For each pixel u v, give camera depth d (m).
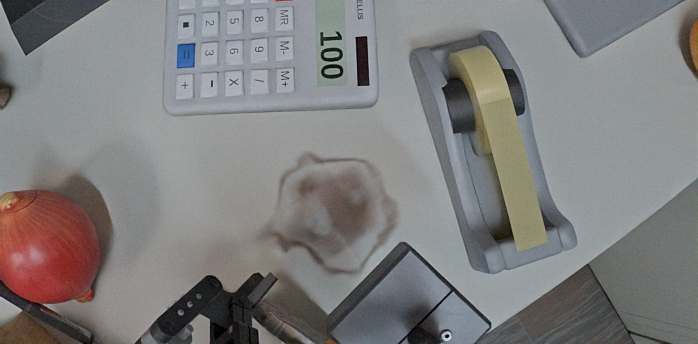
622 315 0.990
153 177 0.403
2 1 0.420
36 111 0.413
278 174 0.403
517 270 0.389
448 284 0.204
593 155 0.401
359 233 0.395
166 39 0.407
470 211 0.365
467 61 0.346
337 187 0.400
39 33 0.420
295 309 0.387
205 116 0.410
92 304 0.389
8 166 0.406
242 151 0.406
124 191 0.402
